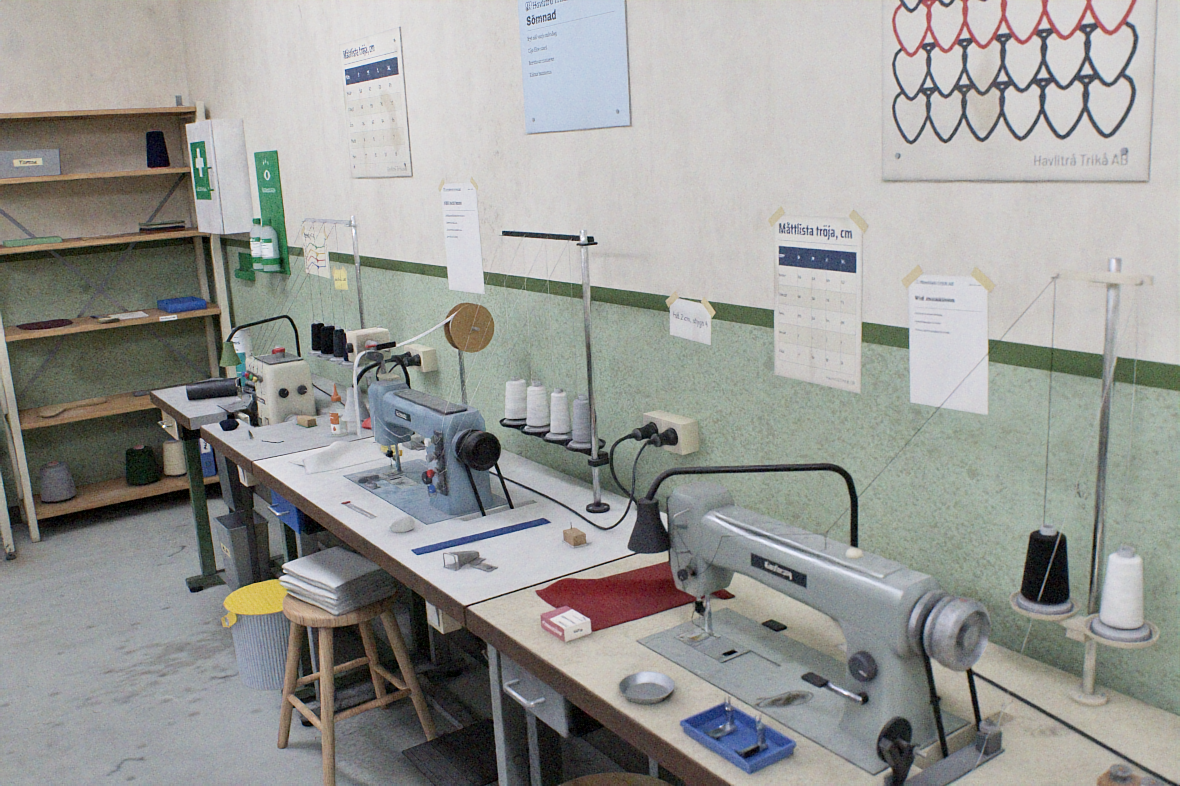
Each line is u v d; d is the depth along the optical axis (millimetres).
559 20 2367
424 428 2365
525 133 2574
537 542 2139
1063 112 1429
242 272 4596
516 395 2532
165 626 3650
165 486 4864
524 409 2542
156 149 4713
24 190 4629
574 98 2371
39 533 4670
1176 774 1256
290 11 3711
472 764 2562
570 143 2423
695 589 1633
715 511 1595
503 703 1991
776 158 1898
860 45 1700
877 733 1352
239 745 2871
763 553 1493
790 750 1347
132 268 4938
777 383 1995
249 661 3160
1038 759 1307
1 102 4523
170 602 3853
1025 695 1458
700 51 2013
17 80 4544
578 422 2310
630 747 2632
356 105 3360
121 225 4881
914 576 1321
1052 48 1426
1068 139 1430
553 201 2522
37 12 4545
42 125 4628
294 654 2770
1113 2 1345
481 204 2812
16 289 4673
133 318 4693
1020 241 1524
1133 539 1455
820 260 1851
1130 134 1358
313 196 3820
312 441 3002
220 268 4822
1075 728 1360
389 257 3357
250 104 4233
